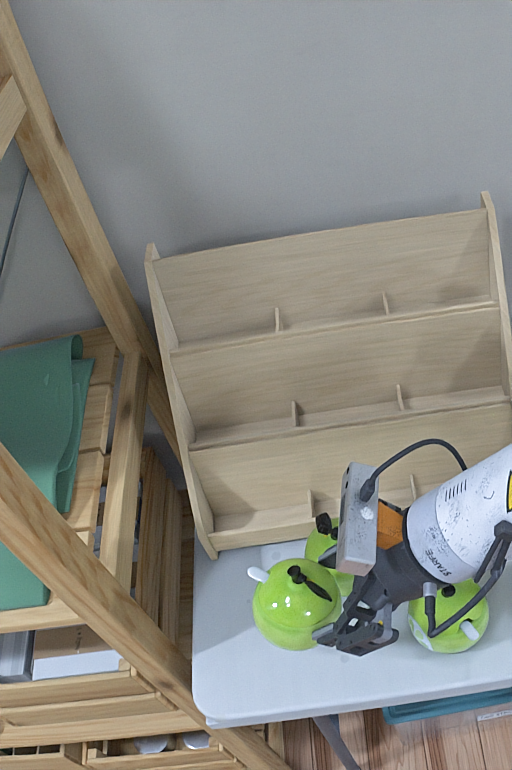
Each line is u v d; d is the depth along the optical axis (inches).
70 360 34.09
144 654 31.23
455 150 32.81
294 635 27.35
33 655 38.82
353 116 30.75
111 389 35.14
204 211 33.72
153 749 53.28
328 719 44.03
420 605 30.64
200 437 35.33
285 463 34.72
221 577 35.54
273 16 26.49
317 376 34.18
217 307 33.49
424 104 30.68
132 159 30.81
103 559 30.00
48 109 26.97
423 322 32.81
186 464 33.55
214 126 30.18
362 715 60.08
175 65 27.55
